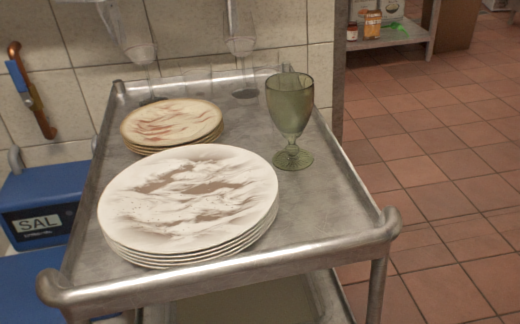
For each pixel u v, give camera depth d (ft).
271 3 3.704
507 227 6.245
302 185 2.491
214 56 3.841
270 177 2.285
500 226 6.265
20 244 3.729
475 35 12.920
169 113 3.062
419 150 7.957
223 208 2.159
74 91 3.744
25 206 3.541
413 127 8.650
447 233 6.173
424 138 8.294
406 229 6.255
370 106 9.457
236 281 1.948
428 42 11.172
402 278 5.533
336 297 3.271
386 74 10.848
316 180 2.527
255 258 1.648
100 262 2.051
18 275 3.508
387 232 1.743
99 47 3.593
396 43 10.922
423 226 6.298
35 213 3.589
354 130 8.628
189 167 2.452
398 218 1.809
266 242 2.120
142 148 2.710
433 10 10.731
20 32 3.410
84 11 3.424
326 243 1.698
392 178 7.274
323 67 4.139
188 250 1.858
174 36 3.672
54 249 3.730
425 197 6.839
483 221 6.357
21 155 3.953
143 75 3.794
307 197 2.399
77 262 2.053
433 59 11.535
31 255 3.683
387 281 5.493
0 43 3.422
